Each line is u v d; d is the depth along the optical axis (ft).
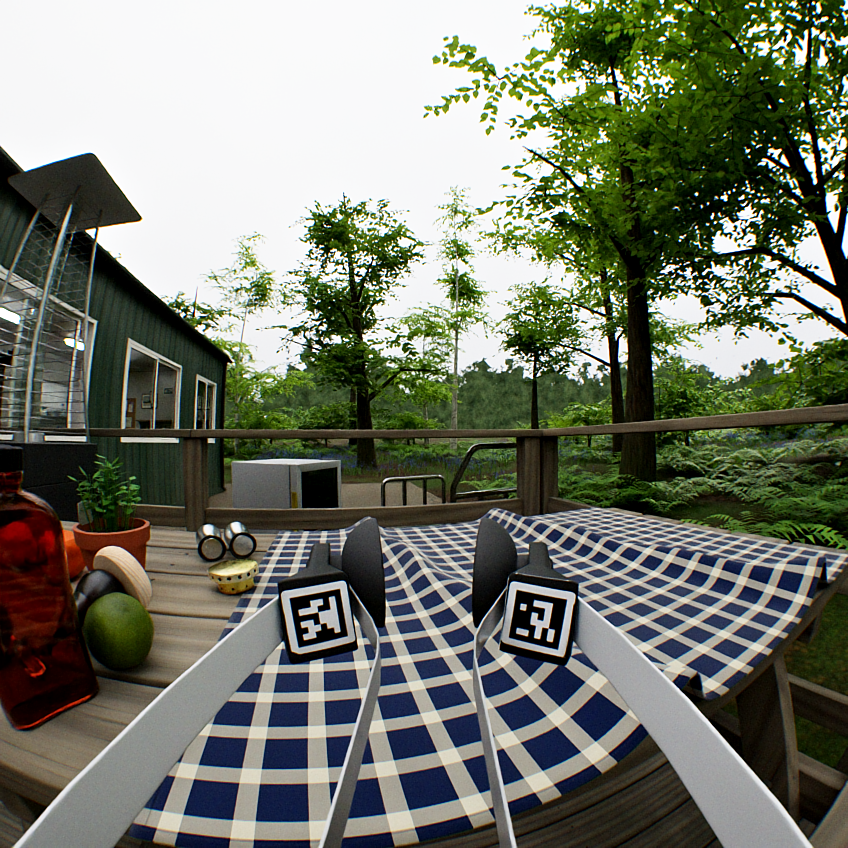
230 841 0.280
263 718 0.643
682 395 32.696
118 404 9.067
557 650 0.249
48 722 0.359
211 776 0.420
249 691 0.740
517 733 0.623
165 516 4.251
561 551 2.021
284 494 5.516
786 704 0.856
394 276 36.603
